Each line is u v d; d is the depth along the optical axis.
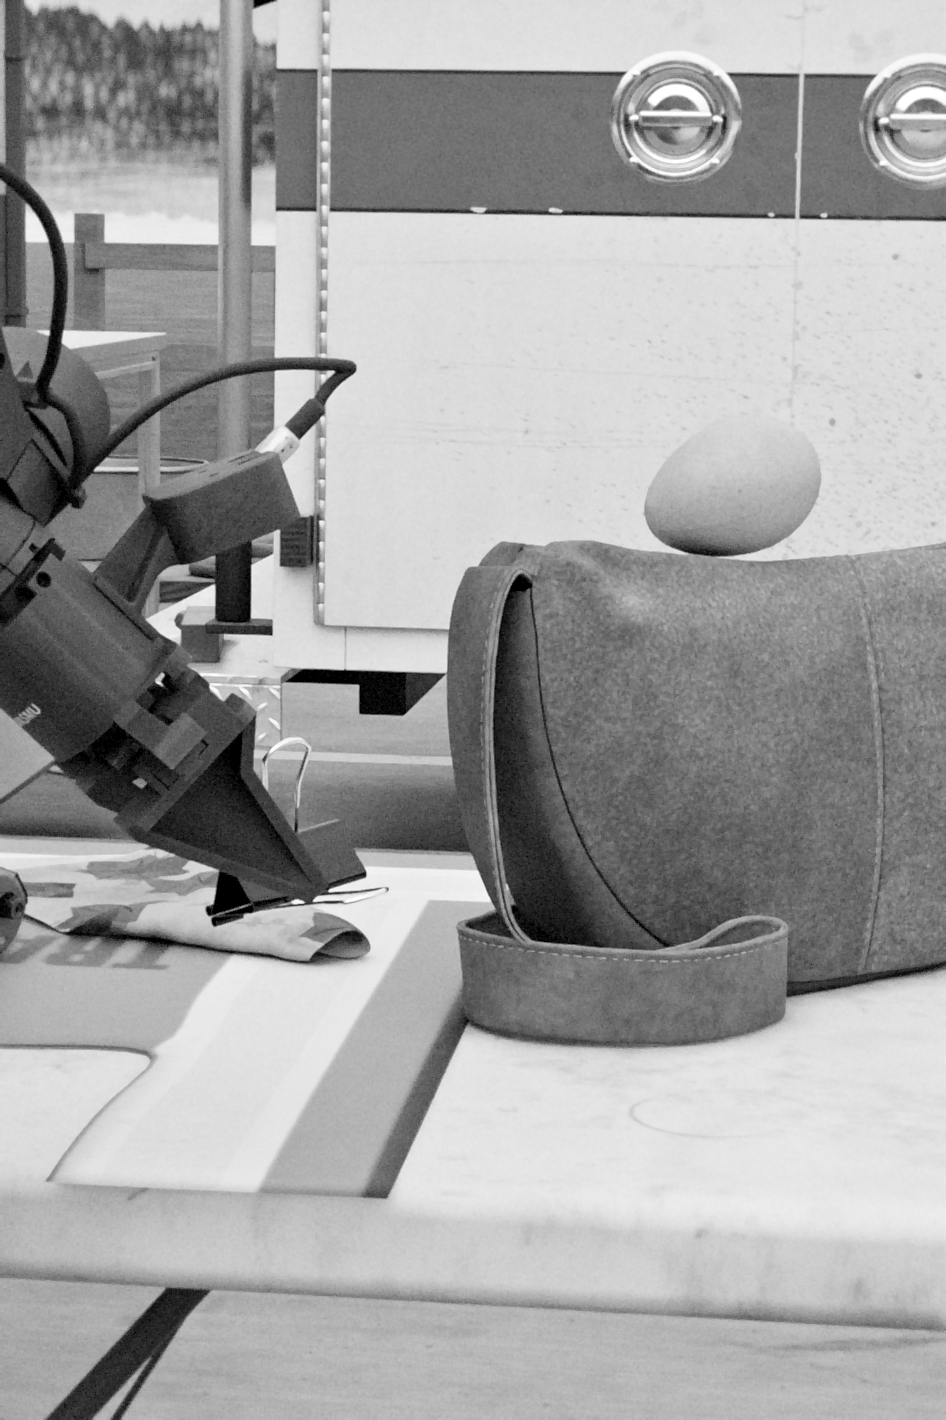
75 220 14.416
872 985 1.414
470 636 1.302
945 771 1.415
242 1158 1.127
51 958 1.429
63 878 1.593
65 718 1.107
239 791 1.121
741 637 1.350
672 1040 1.298
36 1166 1.126
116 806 1.170
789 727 1.359
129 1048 1.277
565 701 1.299
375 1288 1.111
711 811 1.336
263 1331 3.122
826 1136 1.174
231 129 3.854
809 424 3.764
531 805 1.316
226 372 1.119
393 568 3.851
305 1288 1.115
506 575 1.290
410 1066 1.253
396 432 3.826
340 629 3.884
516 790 1.320
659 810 1.323
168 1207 1.115
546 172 3.760
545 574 1.296
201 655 4.087
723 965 1.304
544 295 3.781
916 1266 1.085
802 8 3.697
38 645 1.096
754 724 1.349
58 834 5.676
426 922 1.517
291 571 3.881
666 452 3.790
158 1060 1.256
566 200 3.761
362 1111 1.188
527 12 3.736
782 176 3.727
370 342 3.815
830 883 1.379
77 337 5.415
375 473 3.837
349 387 3.826
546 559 1.299
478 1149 1.150
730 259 3.748
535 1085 1.238
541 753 1.301
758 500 1.350
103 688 1.104
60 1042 1.281
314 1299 3.218
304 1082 1.227
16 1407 2.910
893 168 3.708
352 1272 1.110
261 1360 3.042
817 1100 1.223
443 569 3.843
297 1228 1.110
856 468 3.765
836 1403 2.954
